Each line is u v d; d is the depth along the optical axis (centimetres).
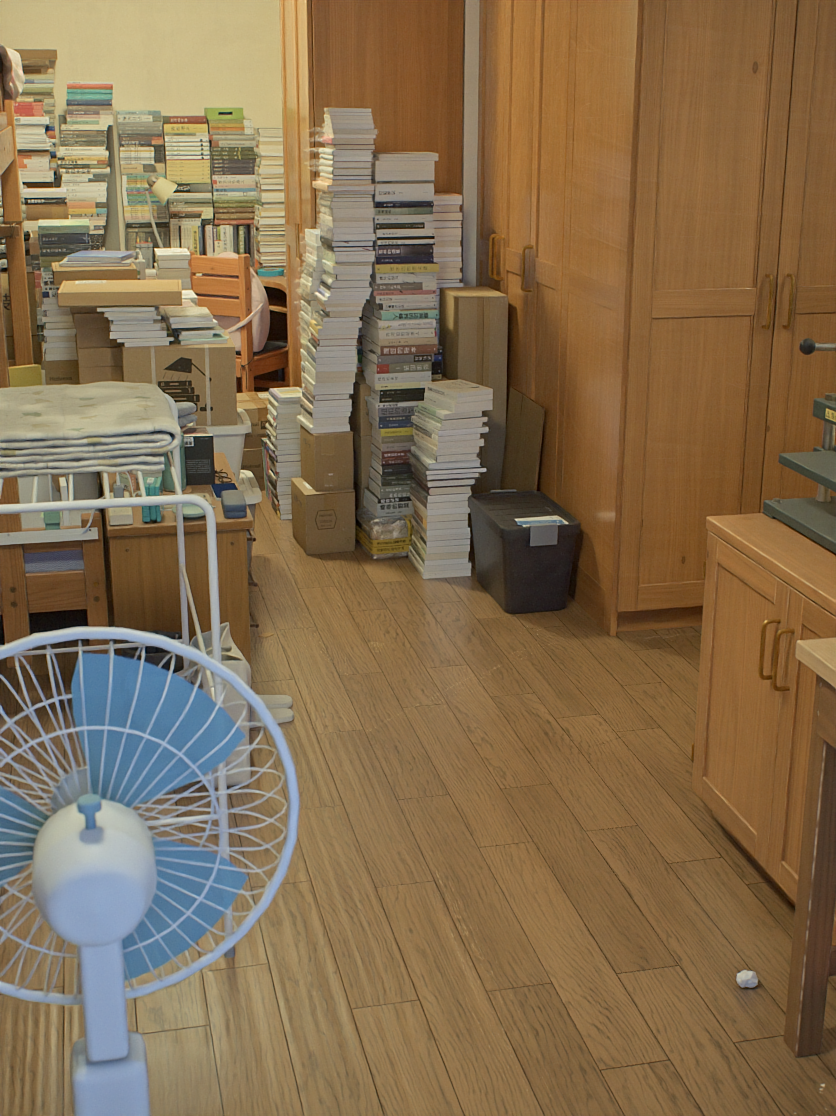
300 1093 245.8
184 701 390.9
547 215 490.8
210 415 492.0
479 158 564.9
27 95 704.1
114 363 515.0
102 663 431.0
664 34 400.4
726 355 433.3
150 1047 257.6
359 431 542.5
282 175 706.9
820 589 272.8
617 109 418.9
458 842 328.4
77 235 543.0
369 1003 270.2
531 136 499.5
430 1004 269.9
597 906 302.7
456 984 276.0
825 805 240.7
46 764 366.0
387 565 521.3
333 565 521.2
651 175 411.2
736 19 404.4
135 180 717.2
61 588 425.1
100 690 411.5
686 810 343.4
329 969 280.6
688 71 405.6
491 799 348.5
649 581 449.6
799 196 422.9
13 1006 269.0
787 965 282.3
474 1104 243.2
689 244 420.5
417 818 339.2
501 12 524.1
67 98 683.5
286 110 612.9
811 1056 255.6
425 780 358.0
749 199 420.6
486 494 500.0
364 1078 249.6
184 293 551.8
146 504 254.6
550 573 469.8
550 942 289.8
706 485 444.3
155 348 481.2
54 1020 265.0
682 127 409.9
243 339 674.6
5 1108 242.0
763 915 299.5
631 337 424.0
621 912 300.5
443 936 291.7
